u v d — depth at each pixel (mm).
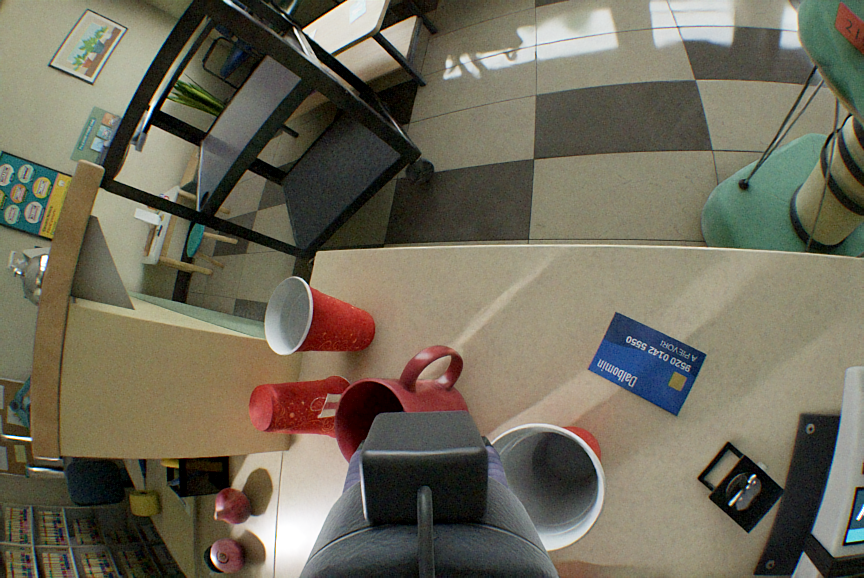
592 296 285
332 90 909
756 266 206
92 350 253
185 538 603
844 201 316
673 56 895
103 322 263
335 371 436
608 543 226
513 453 225
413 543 70
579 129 1074
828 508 96
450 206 1313
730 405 201
